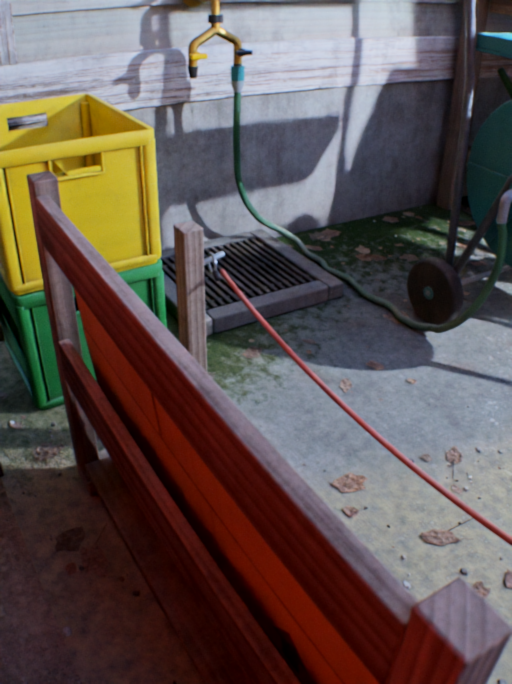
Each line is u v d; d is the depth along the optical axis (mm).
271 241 1923
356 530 1049
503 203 1294
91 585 942
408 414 1312
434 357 1493
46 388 1271
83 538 1016
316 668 516
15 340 1350
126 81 1573
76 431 1052
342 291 1720
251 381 1401
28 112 1362
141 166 1152
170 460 712
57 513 1063
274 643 607
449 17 2031
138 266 1254
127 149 1128
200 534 715
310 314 1651
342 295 1741
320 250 1978
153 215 1211
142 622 891
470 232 2143
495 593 938
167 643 863
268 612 583
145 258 1246
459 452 1211
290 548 411
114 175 1139
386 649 336
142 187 1175
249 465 433
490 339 1565
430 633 294
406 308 1688
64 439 1224
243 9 1664
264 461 419
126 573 964
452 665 285
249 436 439
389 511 1086
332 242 2039
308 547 387
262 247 1887
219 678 767
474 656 279
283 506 402
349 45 1861
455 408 1330
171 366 519
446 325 1501
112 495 1033
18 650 838
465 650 281
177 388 520
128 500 1025
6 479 1126
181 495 728
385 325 1612
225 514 592
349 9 1829
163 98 1646
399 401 1349
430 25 2004
